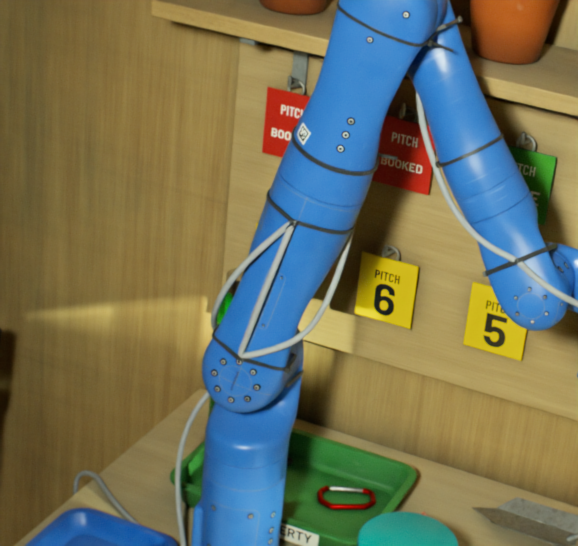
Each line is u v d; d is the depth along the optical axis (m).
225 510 1.419
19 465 2.061
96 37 1.762
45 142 1.845
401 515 1.437
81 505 1.576
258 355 1.318
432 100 1.266
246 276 1.312
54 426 2.010
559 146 1.579
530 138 1.565
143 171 1.806
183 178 1.788
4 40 1.813
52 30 1.781
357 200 1.278
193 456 1.635
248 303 1.314
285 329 1.320
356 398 1.810
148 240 1.840
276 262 1.269
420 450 1.803
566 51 1.532
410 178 1.634
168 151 1.782
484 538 1.629
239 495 1.410
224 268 1.796
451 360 1.724
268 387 1.345
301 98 1.649
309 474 1.698
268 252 1.291
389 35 1.181
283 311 1.310
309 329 1.325
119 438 1.975
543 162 1.569
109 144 1.810
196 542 1.460
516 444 1.749
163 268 1.847
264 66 1.676
